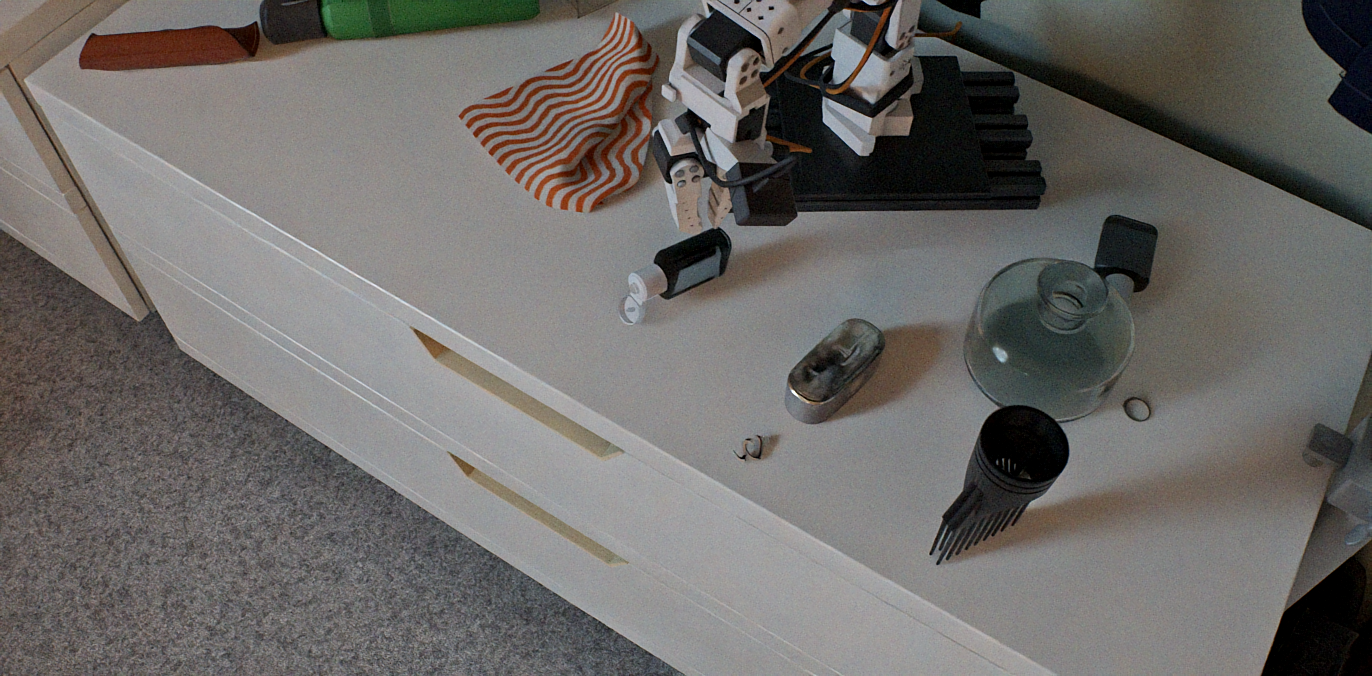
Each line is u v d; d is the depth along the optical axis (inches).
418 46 41.30
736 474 31.94
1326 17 18.30
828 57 39.33
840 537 30.94
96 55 39.22
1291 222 37.58
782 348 34.32
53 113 41.15
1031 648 29.28
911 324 34.91
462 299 35.07
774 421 32.92
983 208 37.37
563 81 40.34
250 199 37.13
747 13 27.45
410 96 39.87
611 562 41.52
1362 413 45.89
